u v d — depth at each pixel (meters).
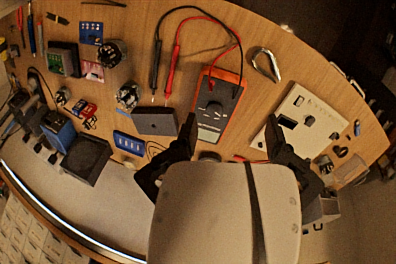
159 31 0.213
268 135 0.146
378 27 0.333
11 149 0.376
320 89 0.214
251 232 0.066
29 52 0.253
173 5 0.181
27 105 0.317
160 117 0.311
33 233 0.166
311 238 0.513
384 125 0.371
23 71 0.311
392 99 0.301
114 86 0.304
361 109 0.201
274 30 0.177
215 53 0.224
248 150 0.363
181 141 0.146
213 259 0.058
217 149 0.381
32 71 0.306
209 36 0.207
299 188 0.459
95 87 0.315
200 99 0.250
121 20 0.203
